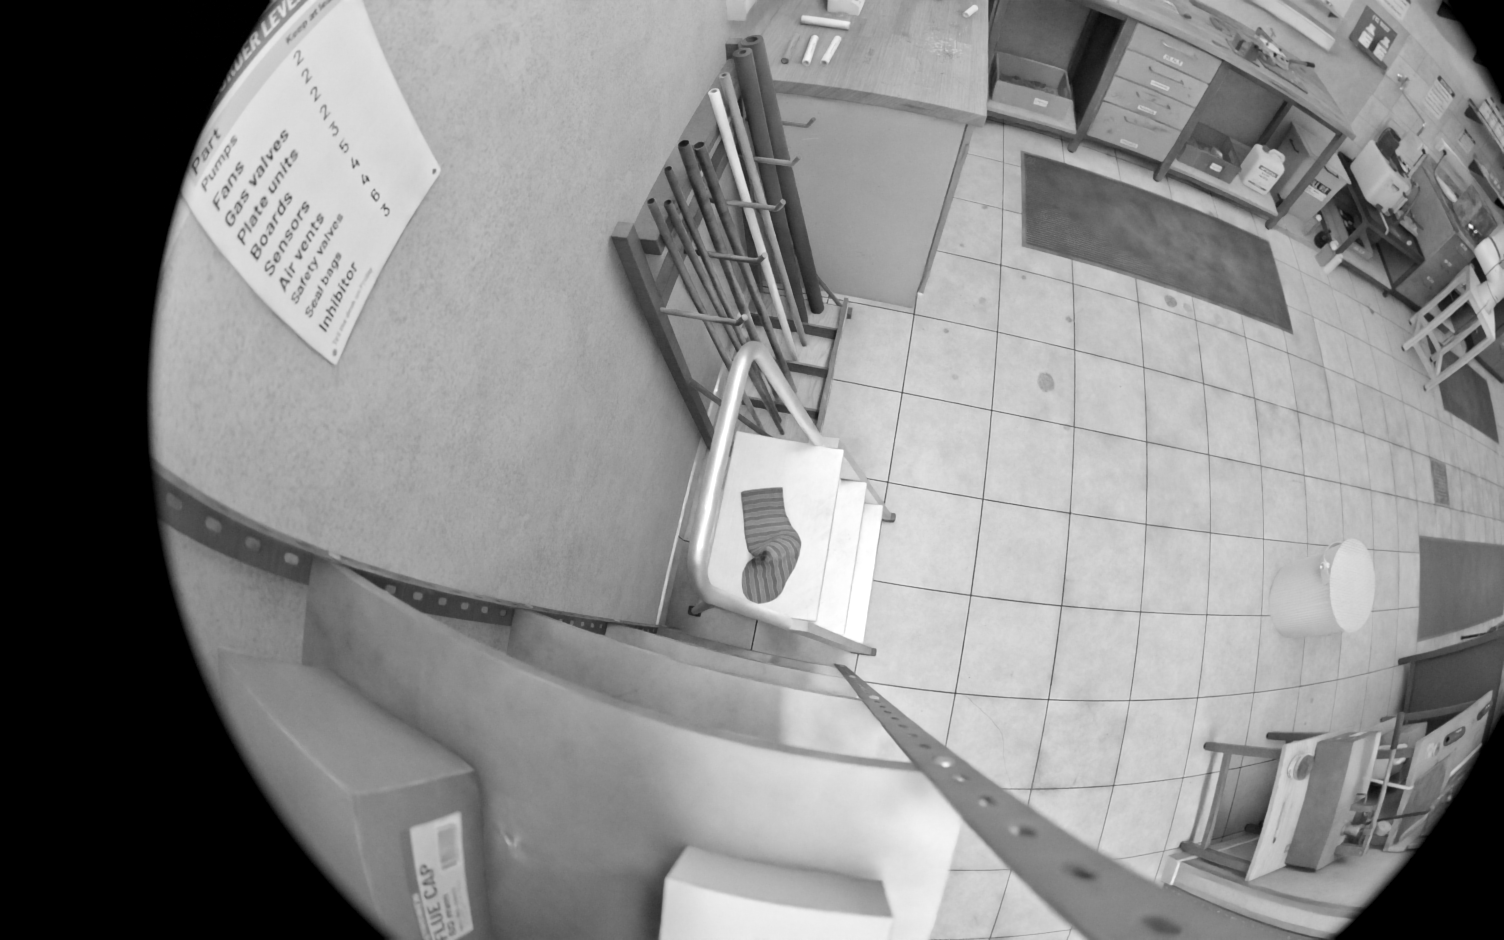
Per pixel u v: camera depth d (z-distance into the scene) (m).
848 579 1.172
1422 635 1.567
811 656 1.519
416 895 0.122
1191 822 1.312
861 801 0.266
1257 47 1.519
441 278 0.446
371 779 0.140
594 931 0.203
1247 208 2.468
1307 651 1.569
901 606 1.596
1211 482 1.821
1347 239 2.220
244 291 0.187
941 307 1.996
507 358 0.606
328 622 0.254
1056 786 1.390
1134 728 1.468
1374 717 1.419
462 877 0.176
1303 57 1.829
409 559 0.439
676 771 0.263
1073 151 2.404
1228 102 2.337
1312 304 2.259
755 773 0.268
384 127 0.294
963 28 1.340
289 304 0.241
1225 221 2.386
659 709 0.613
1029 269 2.102
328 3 0.155
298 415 0.271
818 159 1.412
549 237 0.642
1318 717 1.450
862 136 1.315
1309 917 0.487
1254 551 1.725
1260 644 1.584
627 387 1.031
